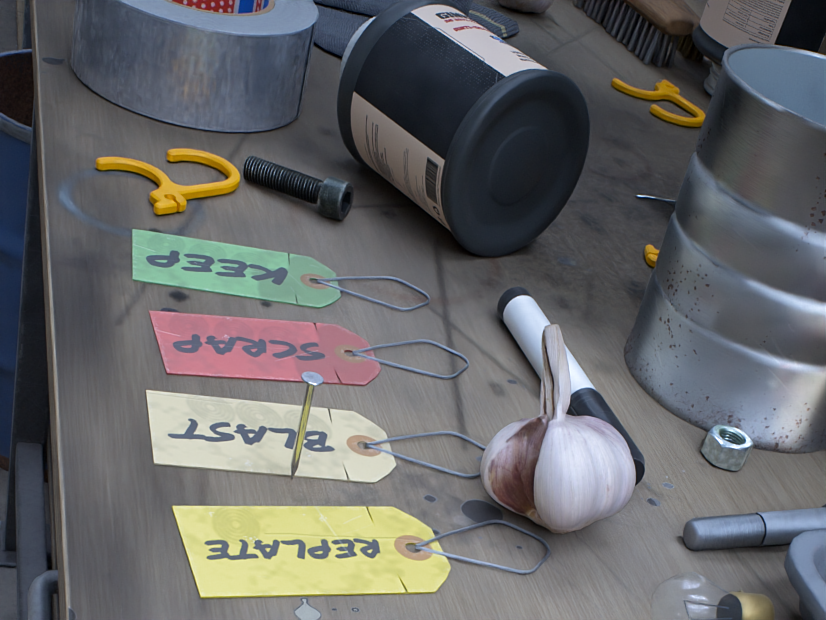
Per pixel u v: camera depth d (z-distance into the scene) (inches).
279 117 30.75
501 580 19.99
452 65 26.75
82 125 28.67
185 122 29.70
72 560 18.11
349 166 30.30
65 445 20.02
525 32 41.13
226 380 22.39
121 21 28.87
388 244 27.73
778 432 24.65
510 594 19.78
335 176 29.70
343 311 25.12
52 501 61.95
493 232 28.02
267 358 23.15
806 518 22.17
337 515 20.20
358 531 20.02
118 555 18.41
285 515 19.91
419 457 21.98
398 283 26.50
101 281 23.89
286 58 29.95
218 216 26.90
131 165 27.33
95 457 19.97
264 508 19.92
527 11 42.35
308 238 27.08
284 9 30.73
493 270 27.94
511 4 42.06
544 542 20.87
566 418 20.61
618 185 33.17
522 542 20.84
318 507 20.25
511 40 40.16
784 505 23.50
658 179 34.20
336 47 35.42
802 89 25.41
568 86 26.77
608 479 20.08
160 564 18.48
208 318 23.71
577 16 43.78
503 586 19.89
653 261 29.76
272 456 20.97
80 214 25.60
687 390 24.75
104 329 22.70
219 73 29.22
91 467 19.77
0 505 71.43
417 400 23.32
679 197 24.67
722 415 24.59
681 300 24.40
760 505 23.31
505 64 26.51
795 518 22.11
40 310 61.30
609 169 33.93
